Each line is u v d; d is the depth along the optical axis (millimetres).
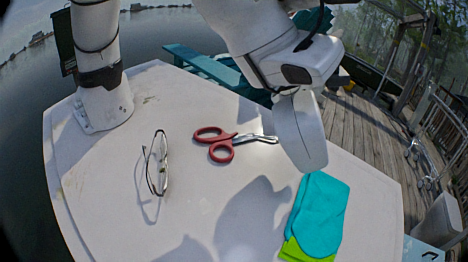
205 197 247
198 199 241
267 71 166
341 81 187
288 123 169
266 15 138
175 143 321
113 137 295
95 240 135
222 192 259
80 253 110
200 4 137
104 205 184
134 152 281
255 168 309
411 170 1220
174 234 189
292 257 181
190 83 523
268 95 1252
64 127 268
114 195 204
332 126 1597
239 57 173
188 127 364
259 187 278
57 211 136
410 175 1152
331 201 257
